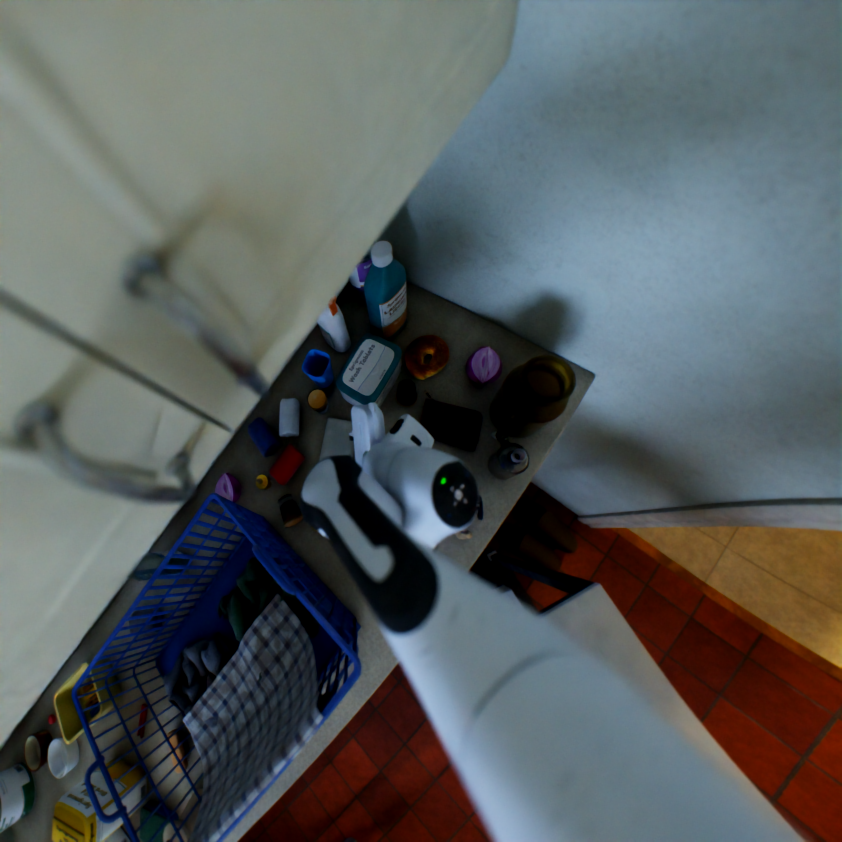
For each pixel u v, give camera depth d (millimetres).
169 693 689
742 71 223
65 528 215
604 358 558
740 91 230
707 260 330
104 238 145
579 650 159
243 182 177
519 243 522
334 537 318
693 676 874
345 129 208
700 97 247
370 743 1204
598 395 639
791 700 785
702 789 96
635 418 601
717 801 94
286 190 201
